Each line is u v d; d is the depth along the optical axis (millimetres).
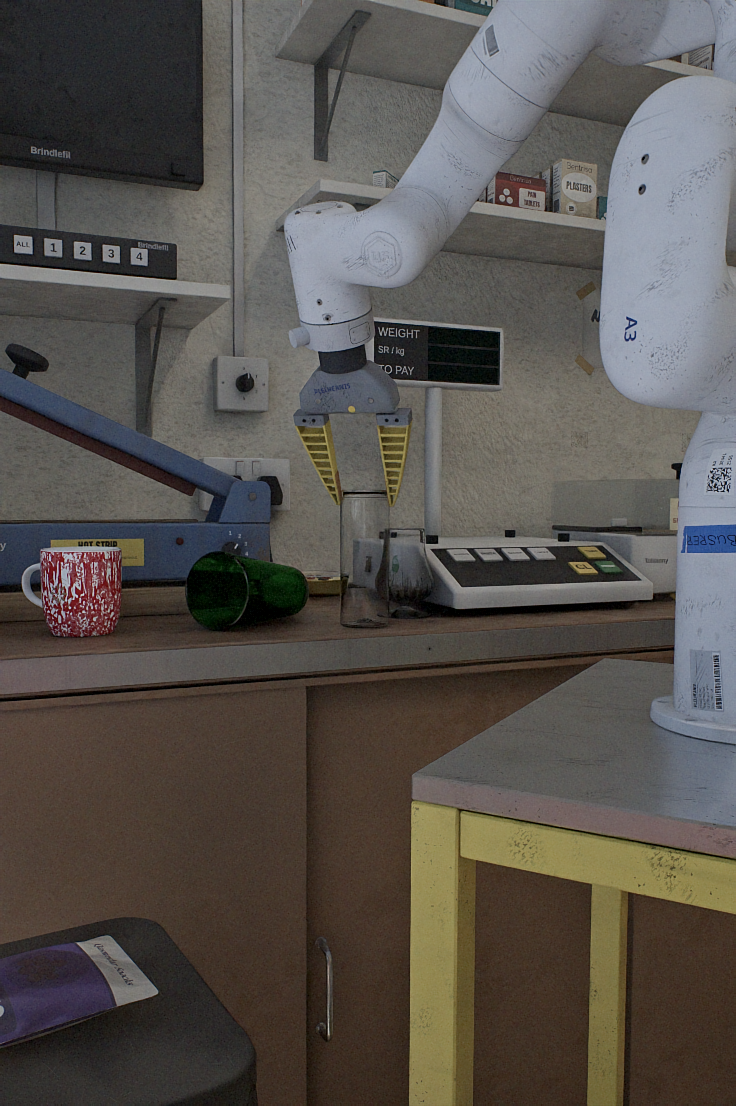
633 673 835
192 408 1481
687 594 631
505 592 1150
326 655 973
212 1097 584
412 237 818
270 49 1494
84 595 952
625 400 1812
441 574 1157
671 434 1862
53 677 867
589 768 541
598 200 1576
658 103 556
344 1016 1039
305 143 1527
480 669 1052
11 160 1277
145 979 679
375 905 1046
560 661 1095
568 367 1756
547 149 1708
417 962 534
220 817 947
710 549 611
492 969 1113
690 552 627
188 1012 669
